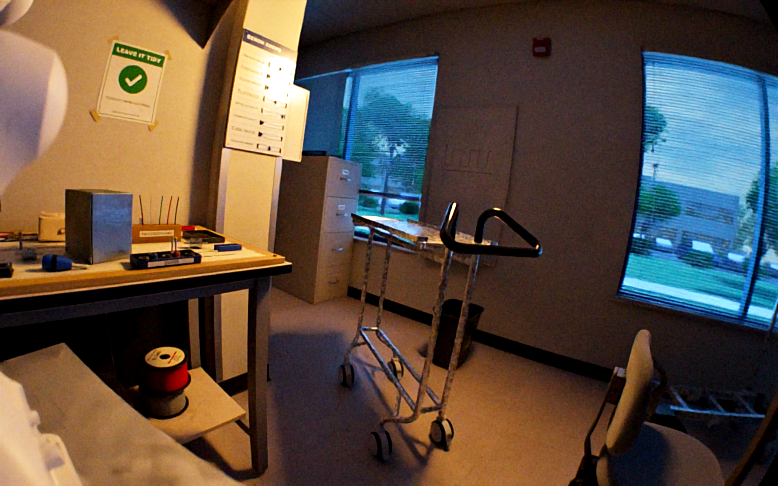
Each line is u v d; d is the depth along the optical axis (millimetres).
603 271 1787
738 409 1003
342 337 2163
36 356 308
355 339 1707
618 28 1560
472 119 2259
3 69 103
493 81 2147
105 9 697
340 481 971
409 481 1000
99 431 241
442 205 2448
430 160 2502
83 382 303
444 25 2335
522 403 1540
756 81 998
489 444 1219
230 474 907
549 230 1993
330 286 2841
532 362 2032
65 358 332
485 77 2181
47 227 584
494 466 1083
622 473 541
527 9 1921
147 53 873
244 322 1368
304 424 1253
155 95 943
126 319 998
